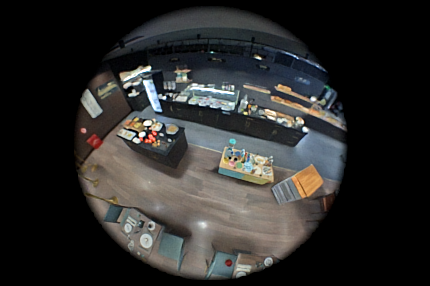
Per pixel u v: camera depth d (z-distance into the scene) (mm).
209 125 3824
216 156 2945
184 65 2824
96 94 2446
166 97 3534
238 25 692
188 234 1662
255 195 2220
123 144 3117
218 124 3547
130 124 2292
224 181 2465
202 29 997
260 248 1432
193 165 2736
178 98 3262
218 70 2702
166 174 2527
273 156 2968
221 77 2852
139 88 3983
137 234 1068
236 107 3104
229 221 1859
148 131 2320
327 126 3432
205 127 3746
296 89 2269
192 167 2696
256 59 2122
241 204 2095
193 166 2717
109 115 3289
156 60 2833
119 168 2506
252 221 1833
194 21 623
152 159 2670
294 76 2039
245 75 2574
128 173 2440
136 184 2268
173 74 3173
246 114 2870
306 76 1874
